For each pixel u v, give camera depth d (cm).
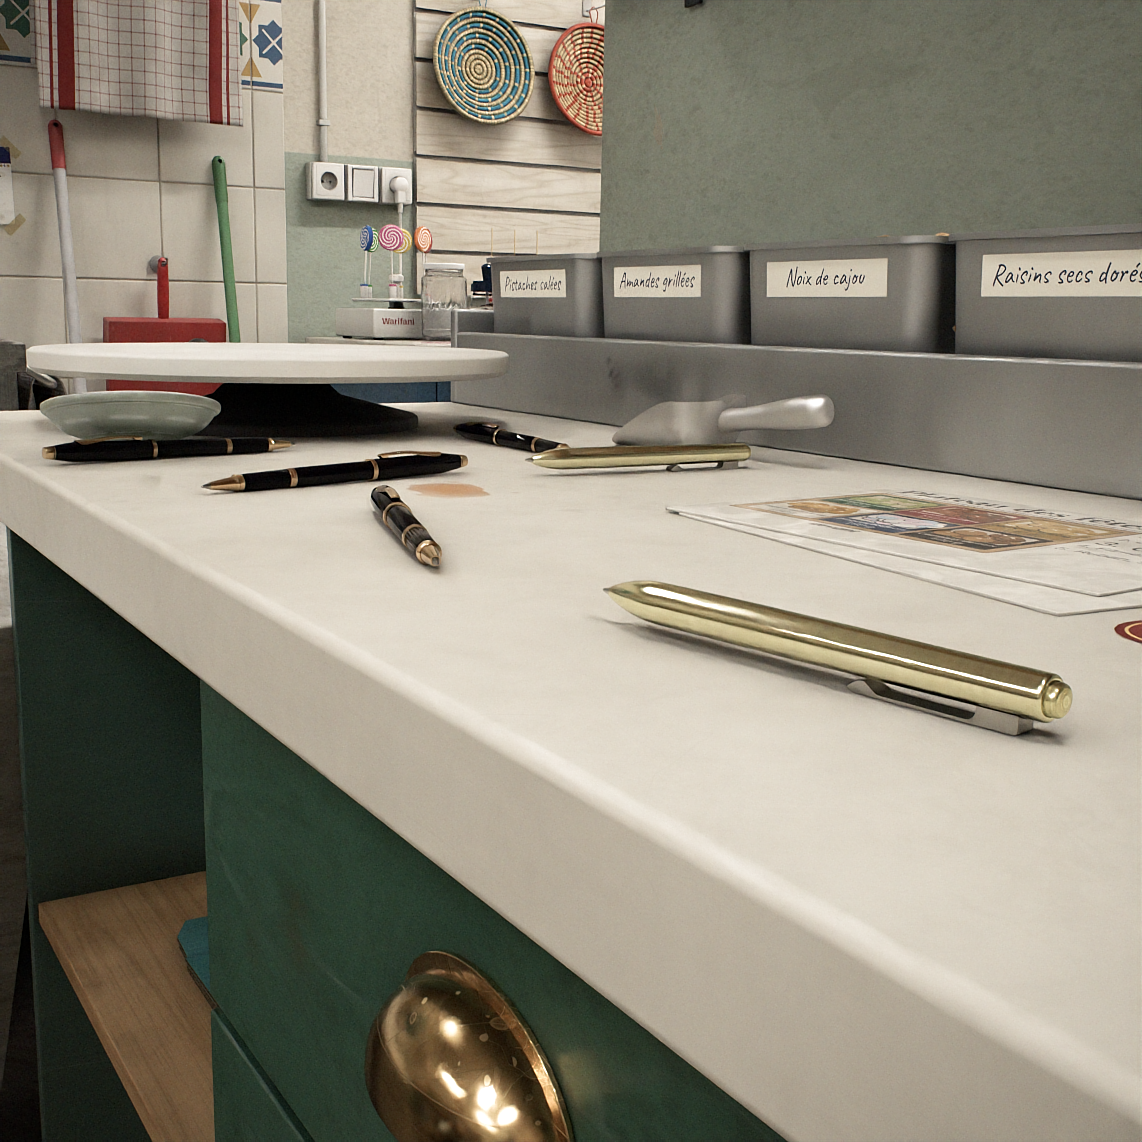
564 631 36.1
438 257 322.3
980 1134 17.0
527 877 26.6
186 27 277.7
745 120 121.2
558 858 25.5
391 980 42.3
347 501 59.8
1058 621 38.4
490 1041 34.8
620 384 101.3
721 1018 21.5
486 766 27.8
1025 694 27.1
